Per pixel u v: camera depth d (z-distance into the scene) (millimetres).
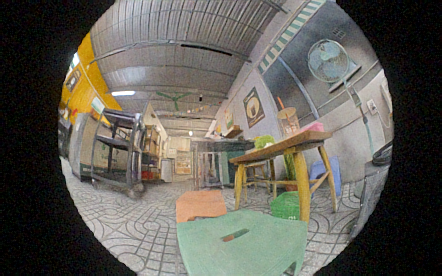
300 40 1223
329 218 142
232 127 2240
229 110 3100
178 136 6388
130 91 1961
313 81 1269
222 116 3730
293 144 235
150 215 410
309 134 192
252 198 965
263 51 1475
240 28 1341
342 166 388
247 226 153
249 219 185
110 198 292
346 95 640
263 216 186
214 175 1975
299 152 249
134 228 173
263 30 1330
